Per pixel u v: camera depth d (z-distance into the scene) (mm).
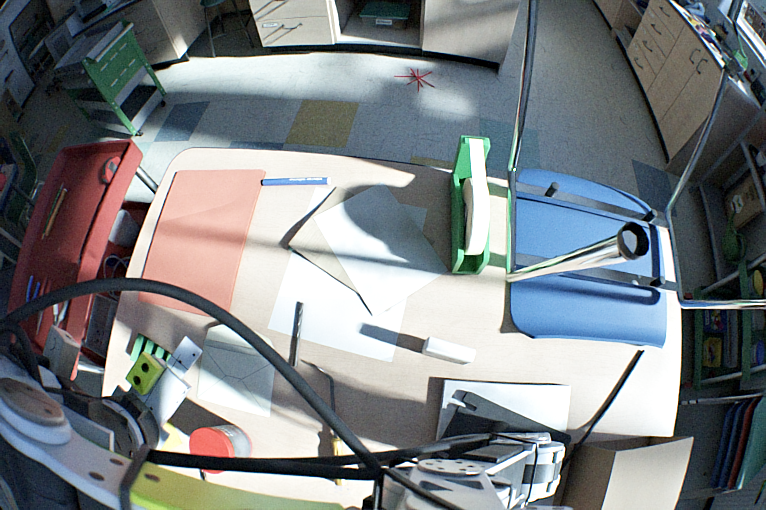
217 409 521
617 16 1847
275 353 174
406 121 1631
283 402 530
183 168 700
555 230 615
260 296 594
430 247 619
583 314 559
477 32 1510
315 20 1573
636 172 1545
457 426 492
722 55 839
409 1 1902
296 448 502
